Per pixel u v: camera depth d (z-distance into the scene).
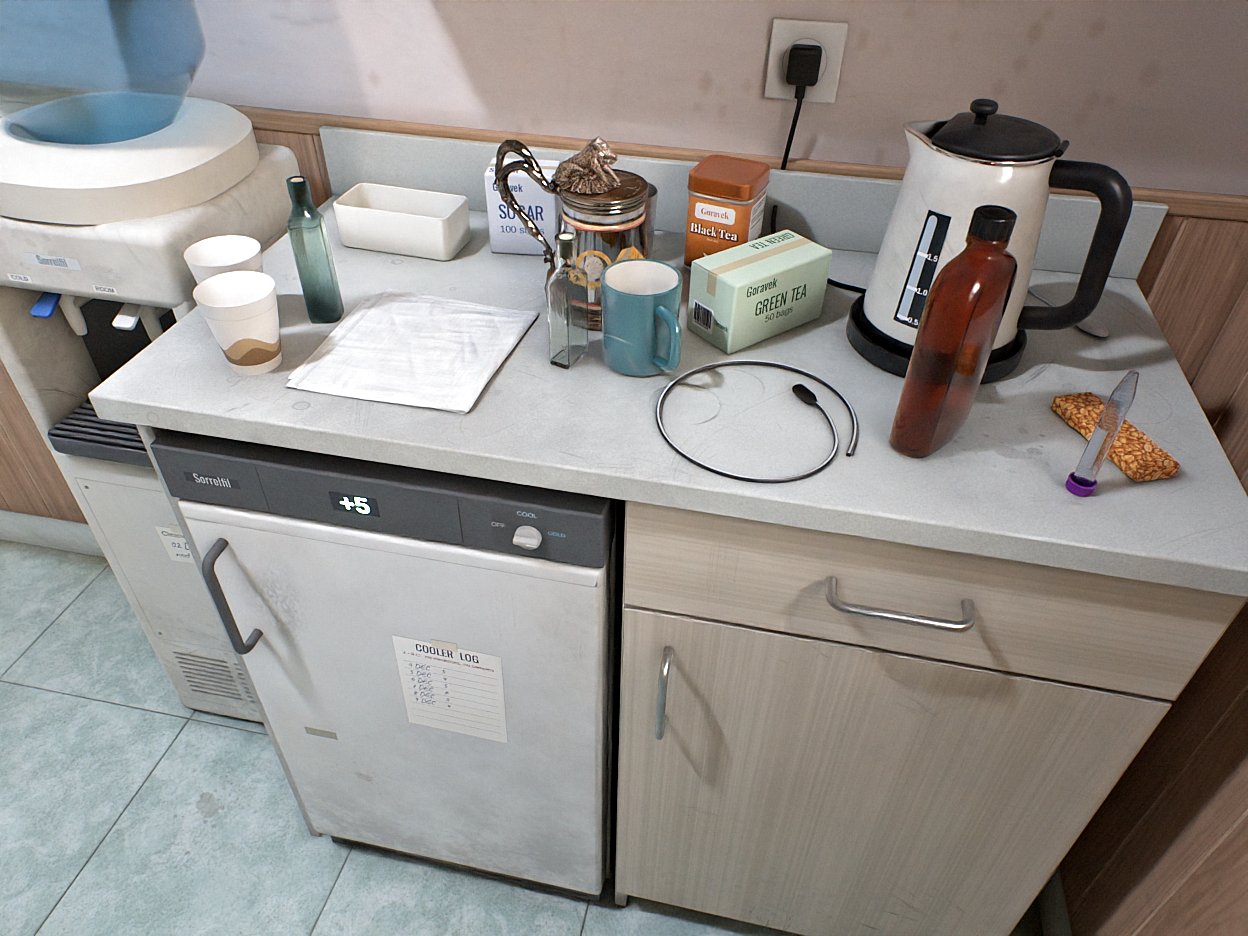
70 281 1.008
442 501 0.831
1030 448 0.790
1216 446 0.797
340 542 0.902
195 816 1.459
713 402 0.838
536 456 0.769
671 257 1.079
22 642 1.734
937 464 0.770
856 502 0.729
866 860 1.086
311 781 1.256
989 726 0.878
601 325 0.867
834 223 1.083
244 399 0.828
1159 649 0.766
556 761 1.082
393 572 0.915
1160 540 0.700
